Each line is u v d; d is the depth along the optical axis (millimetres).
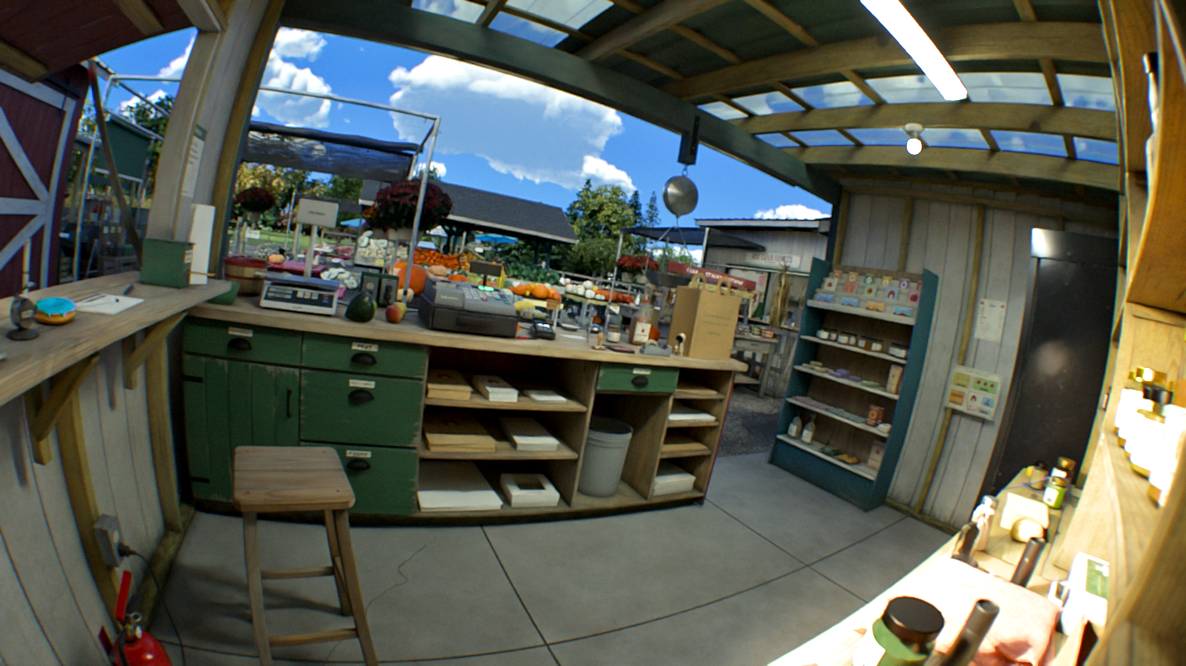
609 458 2371
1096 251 1312
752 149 3046
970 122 1632
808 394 3718
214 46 1025
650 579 1854
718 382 2660
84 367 448
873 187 3322
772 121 2837
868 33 1526
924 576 560
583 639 1406
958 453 2537
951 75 1274
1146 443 209
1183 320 347
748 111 2957
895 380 2803
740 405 5773
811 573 1983
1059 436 1424
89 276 4592
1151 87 165
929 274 2675
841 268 3555
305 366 1534
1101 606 290
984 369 2458
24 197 1783
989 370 2422
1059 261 1509
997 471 1701
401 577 1524
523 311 4699
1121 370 487
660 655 1364
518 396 2147
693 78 2593
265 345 1446
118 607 427
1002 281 2383
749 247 9449
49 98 1752
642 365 2247
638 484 2529
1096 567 388
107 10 600
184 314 918
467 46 2068
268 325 1415
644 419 2561
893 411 2989
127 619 435
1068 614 339
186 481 1448
